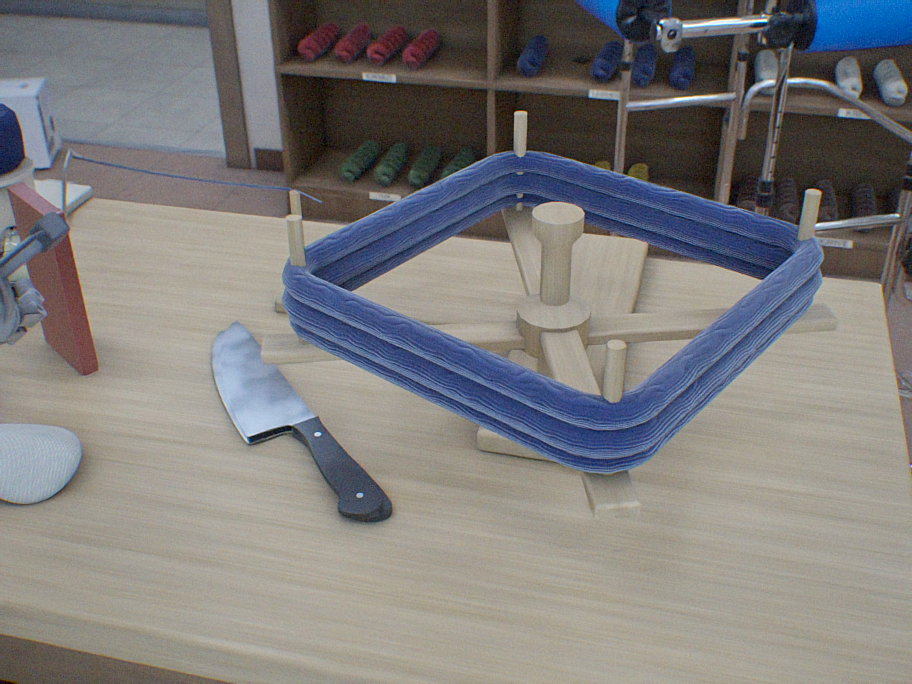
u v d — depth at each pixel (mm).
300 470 854
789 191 2821
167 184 3272
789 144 2893
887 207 2856
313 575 754
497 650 695
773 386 949
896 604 726
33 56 4398
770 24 1309
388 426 903
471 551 773
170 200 3172
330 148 3246
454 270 1140
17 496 816
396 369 749
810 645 696
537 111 3025
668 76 2742
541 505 816
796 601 729
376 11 2993
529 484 837
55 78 4152
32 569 761
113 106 3874
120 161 3432
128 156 3467
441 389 724
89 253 1180
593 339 855
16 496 816
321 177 3058
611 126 2993
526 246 957
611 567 758
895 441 880
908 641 698
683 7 2778
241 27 3137
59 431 857
